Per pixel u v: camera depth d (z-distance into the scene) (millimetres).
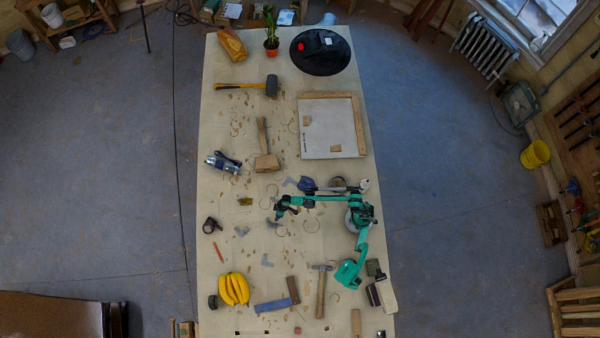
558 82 2289
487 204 2607
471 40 2815
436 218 2578
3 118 3002
